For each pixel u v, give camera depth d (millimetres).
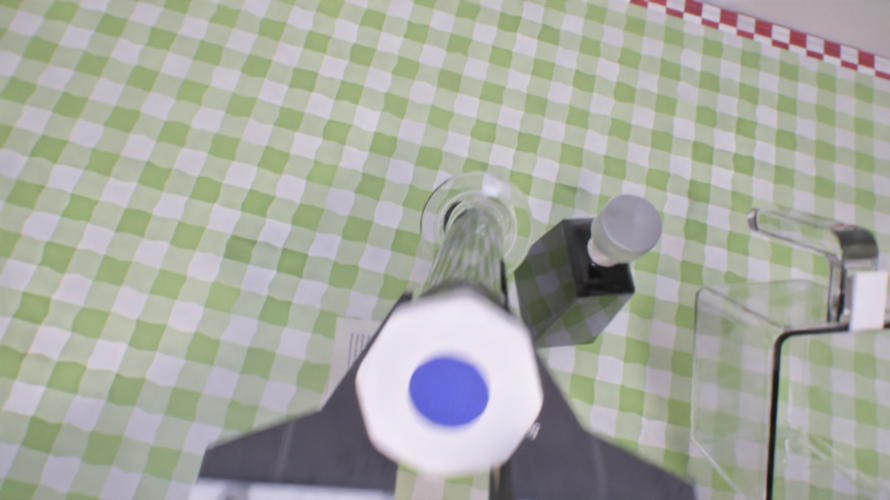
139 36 627
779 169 696
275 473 134
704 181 676
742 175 686
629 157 671
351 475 135
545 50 698
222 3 653
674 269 637
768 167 694
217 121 611
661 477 142
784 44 755
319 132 624
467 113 657
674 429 585
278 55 644
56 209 561
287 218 591
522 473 139
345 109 637
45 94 593
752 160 694
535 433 147
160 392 527
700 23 745
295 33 655
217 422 527
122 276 552
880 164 720
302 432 141
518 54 690
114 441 510
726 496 573
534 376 122
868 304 346
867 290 344
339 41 661
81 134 586
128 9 634
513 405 123
